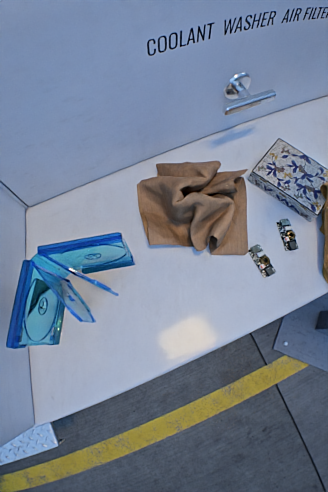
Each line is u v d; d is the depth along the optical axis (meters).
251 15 0.281
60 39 0.231
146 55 0.286
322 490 1.082
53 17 0.210
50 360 0.378
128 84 0.313
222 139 0.479
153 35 0.266
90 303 0.401
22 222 0.428
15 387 0.325
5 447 0.836
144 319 0.392
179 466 1.158
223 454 1.167
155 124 0.397
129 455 1.179
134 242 0.427
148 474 1.151
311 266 0.406
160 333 0.385
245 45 0.322
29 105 0.281
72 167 0.406
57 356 0.380
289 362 1.277
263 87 0.414
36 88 0.267
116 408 1.244
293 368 1.268
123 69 0.291
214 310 0.392
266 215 0.433
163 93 0.348
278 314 0.387
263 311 0.389
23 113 0.287
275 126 0.485
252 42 0.321
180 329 0.386
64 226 0.439
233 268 0.409
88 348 0.382
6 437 0.281
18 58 0.229
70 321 0.394
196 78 0.346
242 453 1.165
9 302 0.353
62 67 0.258
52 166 0.385
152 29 0.259
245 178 0.454
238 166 0.461
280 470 1.131
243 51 0.331
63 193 0.457
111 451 1.186
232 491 1.113
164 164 0.436
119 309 0.397
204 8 0.256
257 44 0.327
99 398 0.362
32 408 0.353
